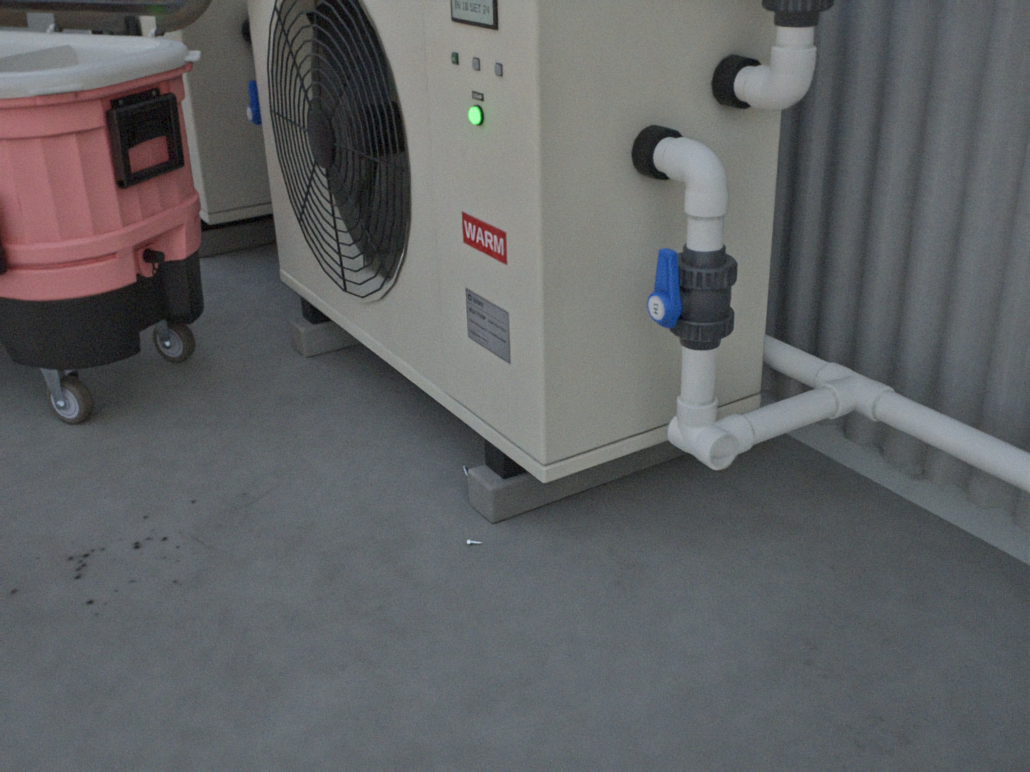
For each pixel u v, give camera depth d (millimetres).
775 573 1634
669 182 1575
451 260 1729
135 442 2063
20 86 1787
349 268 2084
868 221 1868
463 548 1715
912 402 1638
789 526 1748
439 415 2132
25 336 2026
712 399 1572
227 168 2877
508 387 1669
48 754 1336
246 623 1558
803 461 1934
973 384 1766
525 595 1601
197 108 2783
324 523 1791
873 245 1841
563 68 1414
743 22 1546
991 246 1673
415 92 1702
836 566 1646
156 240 2134
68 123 1857
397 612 1572
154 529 1788
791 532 1732
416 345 1938
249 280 2862
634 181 1540
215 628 1550
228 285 2831
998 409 1708
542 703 1394
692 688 1412
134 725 1377
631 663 1459
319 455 1999
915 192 1771
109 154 1935
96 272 1975
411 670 1458
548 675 1442
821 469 1907
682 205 1603
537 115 1419
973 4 1596
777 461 1936
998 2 1541
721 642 1494
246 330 2551
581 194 1499
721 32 1531
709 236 1459
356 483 1904
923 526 1738
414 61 1679
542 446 1625
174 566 1691
